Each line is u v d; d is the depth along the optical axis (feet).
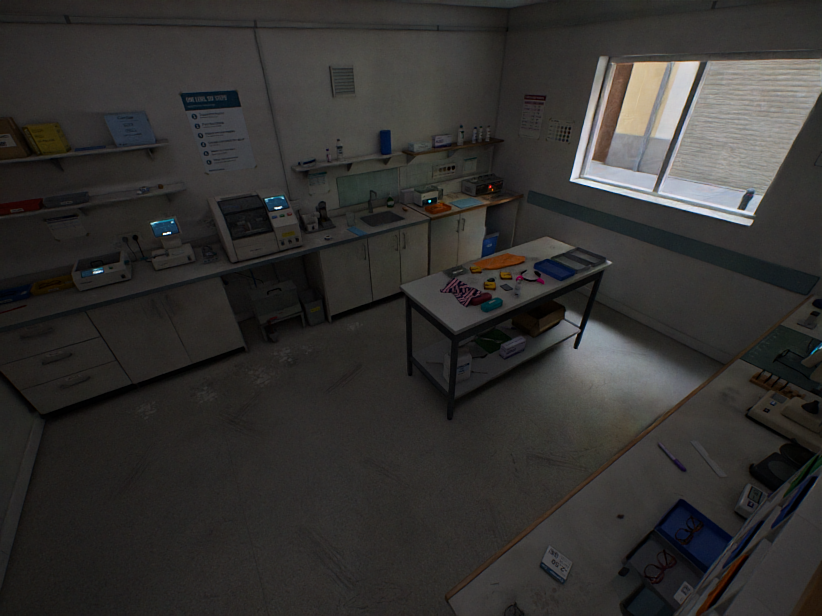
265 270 12.254
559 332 10.473
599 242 12.345
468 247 14.135
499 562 3.781
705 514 4.126
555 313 10.246
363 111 11.452
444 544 6.595
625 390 9.545
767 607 1.614
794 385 5.695
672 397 9.309
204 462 8.096
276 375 10.335
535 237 14.629
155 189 9.262
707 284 10.024
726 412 5.297
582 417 8.859
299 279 13.107
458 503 7.203
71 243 9.162
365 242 11.479
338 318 12.600
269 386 9.984
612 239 11.921
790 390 5.543
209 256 9.990
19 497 7.368
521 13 12.073
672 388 9.562
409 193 13.468
